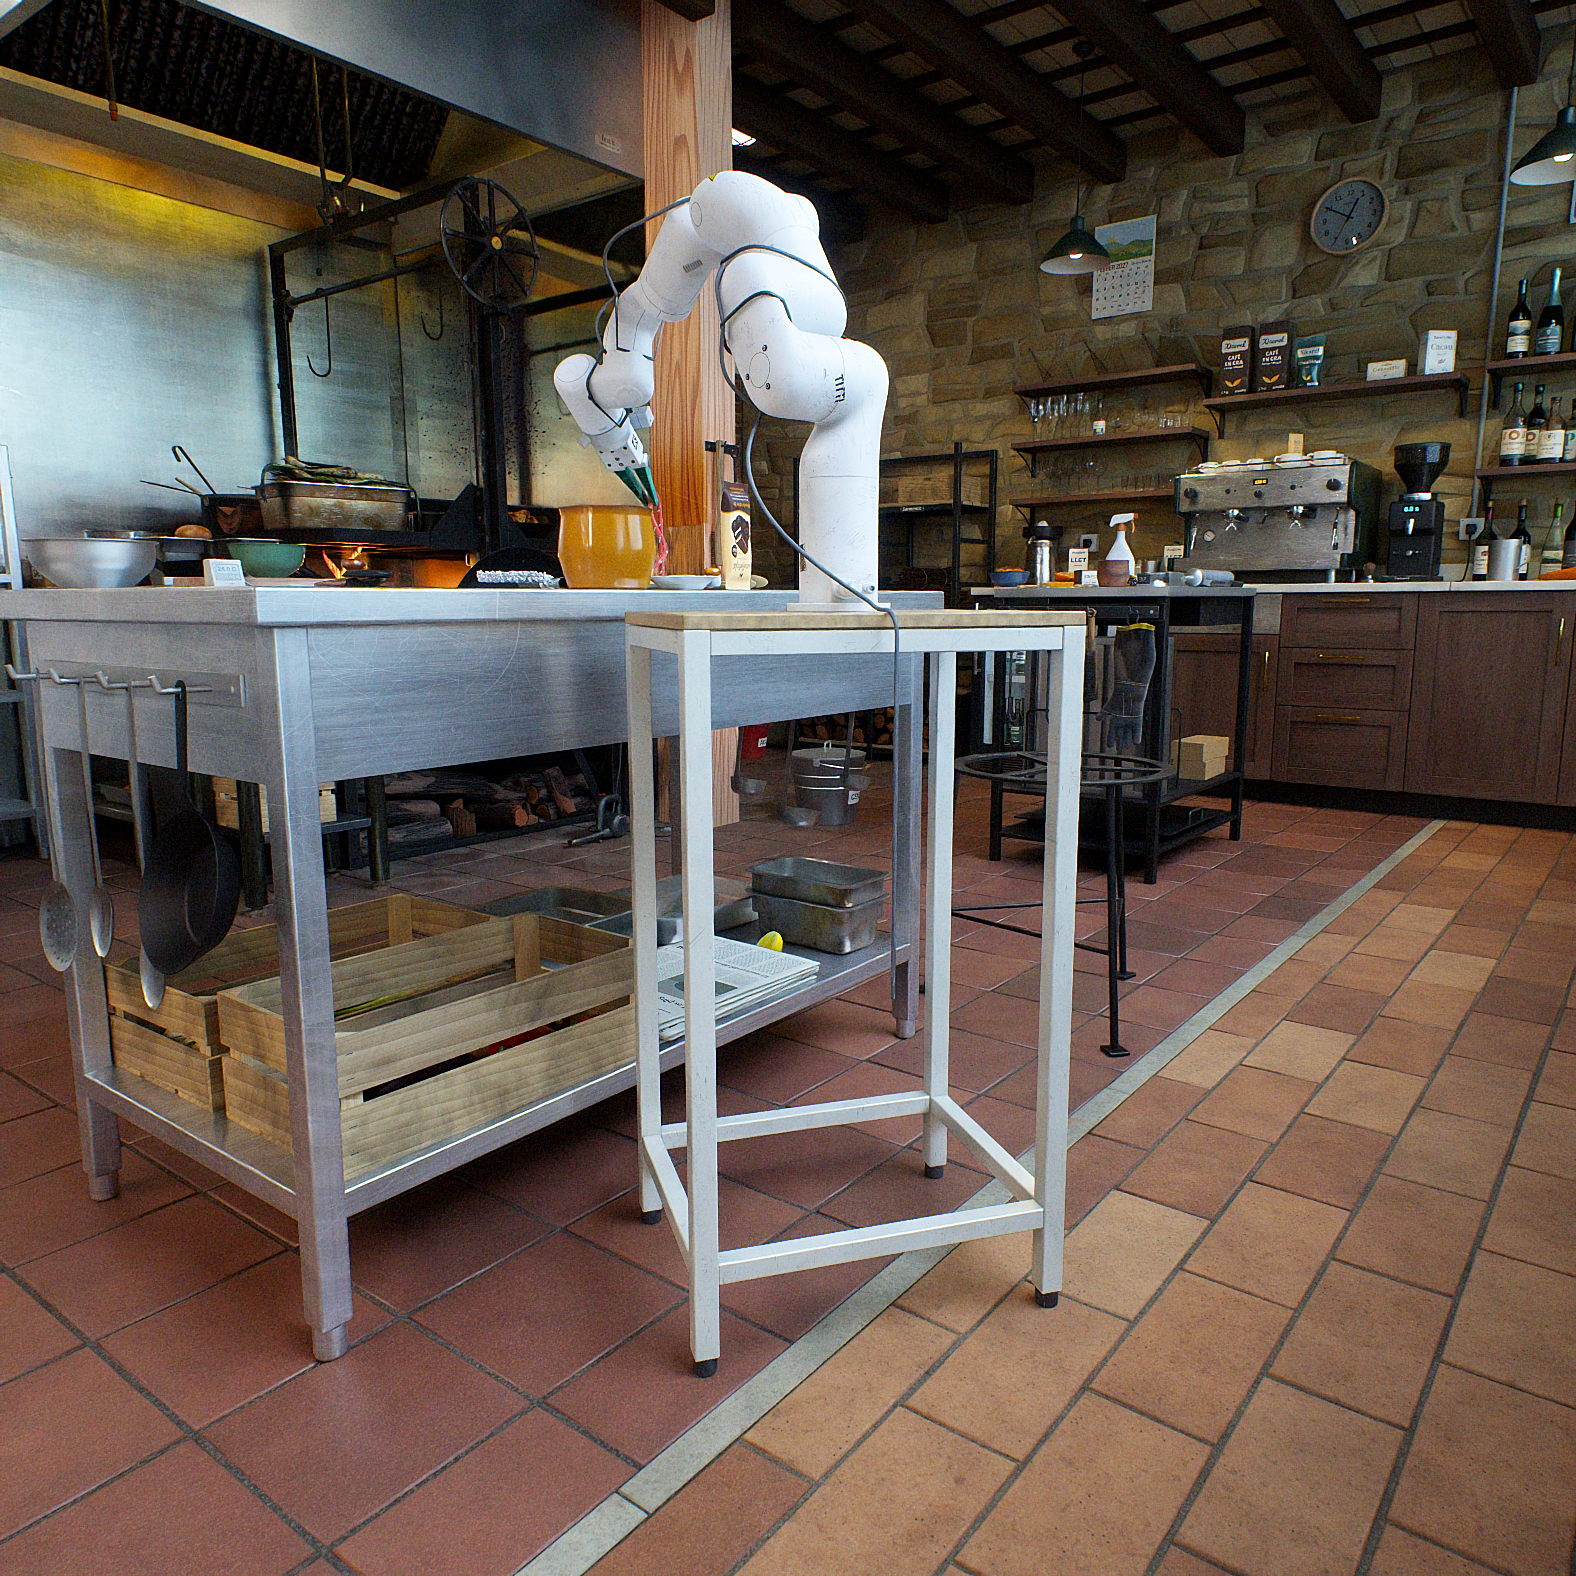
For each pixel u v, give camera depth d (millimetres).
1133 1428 1234
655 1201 1629
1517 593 4303
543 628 1488
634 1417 1251
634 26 4134
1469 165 4704
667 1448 1207
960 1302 1454
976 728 5705
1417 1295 1470
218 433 4657
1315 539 4893
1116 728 3510
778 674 1878
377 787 3477
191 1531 1106
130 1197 1720
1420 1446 1210
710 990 1245
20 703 4147
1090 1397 1281
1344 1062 2203
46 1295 1481
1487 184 4682
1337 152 4981
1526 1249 1574
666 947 2146
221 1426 1244
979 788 5386
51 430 4198
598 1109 2003
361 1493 1149
